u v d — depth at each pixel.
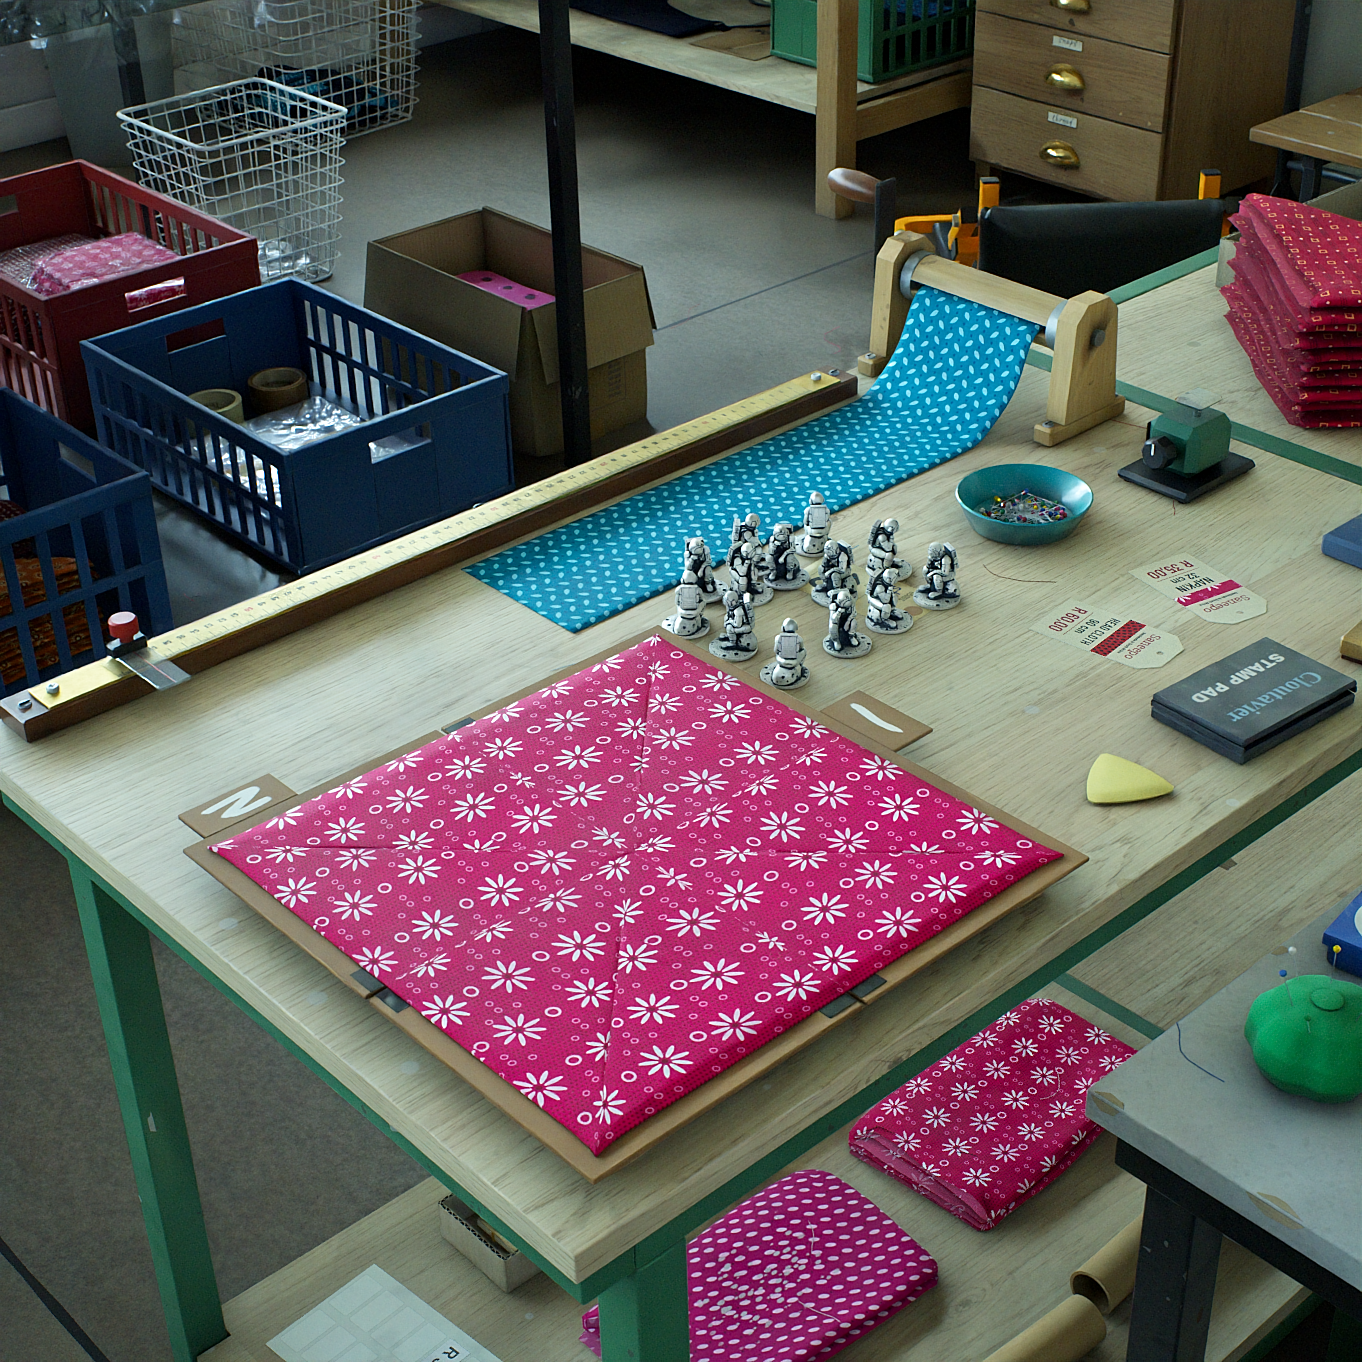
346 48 5.366
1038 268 3.195
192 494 3.301
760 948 1.084
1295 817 2.301
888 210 1.709
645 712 1.273
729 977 1.065
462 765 1.229
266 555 3.185
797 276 4.116
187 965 2.394
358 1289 1.643
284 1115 2.187
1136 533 1.496
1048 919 1.134
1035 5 4.192
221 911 1.154
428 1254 1.672
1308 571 1.445
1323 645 1.364
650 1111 0.985
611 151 4.776
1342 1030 1.054
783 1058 1.018
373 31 5.400
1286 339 1.659
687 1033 1.030
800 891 1.123
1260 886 2.201
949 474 1.579
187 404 3.193
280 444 3.483
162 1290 1.579
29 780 1.265
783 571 1.446
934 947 1.084
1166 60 4.015
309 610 1.405
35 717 1.294
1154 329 1.855
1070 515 1.514
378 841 1.168
